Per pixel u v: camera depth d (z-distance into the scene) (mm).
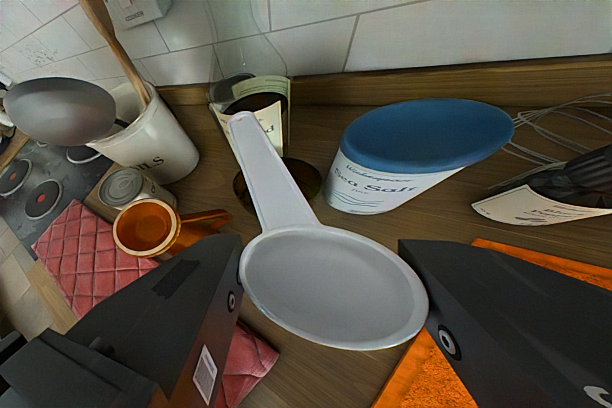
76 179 562
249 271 83
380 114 146
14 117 155
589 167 117
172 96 448
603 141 172
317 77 271
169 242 174
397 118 140
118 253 348
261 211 86
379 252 61
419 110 136
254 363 204
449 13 171
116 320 58
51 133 162
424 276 53
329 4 199
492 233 179
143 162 305
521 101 199
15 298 1812
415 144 129
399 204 196
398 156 130
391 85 236
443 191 205
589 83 169
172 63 365
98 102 156
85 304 334
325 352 196
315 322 75
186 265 77
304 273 88
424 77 215
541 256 161
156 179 363
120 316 60
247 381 202
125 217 216
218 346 57
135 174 287
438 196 205
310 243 89
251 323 233
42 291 422
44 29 431
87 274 360
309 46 242
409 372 167
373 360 180
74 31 396
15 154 900
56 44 465
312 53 248
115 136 246
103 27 168
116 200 282
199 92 396
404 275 56
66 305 375
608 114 177
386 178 146
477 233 183
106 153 292
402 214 212
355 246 73
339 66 249
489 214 177
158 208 202
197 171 364
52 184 599
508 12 158
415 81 222
